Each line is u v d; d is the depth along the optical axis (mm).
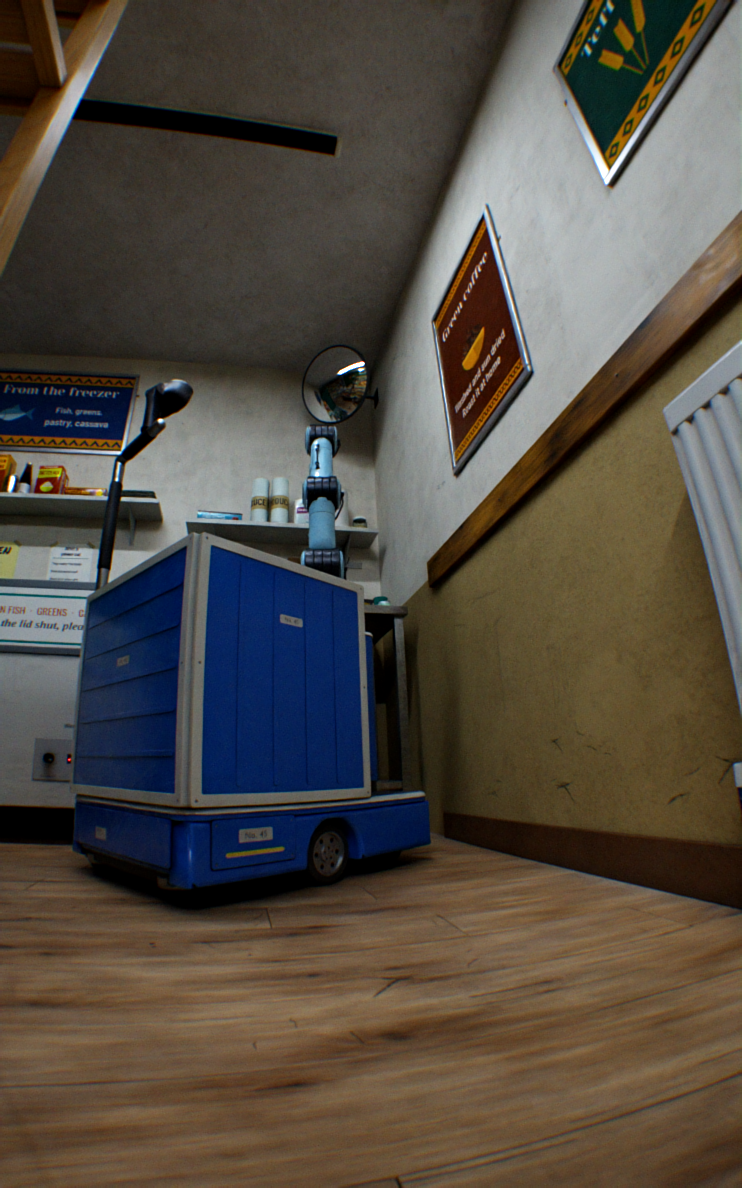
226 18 1389
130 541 2502
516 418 1401
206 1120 296
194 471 2705
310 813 1034
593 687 1043
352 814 1119
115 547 2481
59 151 1727
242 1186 240
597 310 1043
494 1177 242
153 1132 281
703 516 676
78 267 2233
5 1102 298
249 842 908
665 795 821
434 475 2017
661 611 868
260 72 1545
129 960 584
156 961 586
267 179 1923
